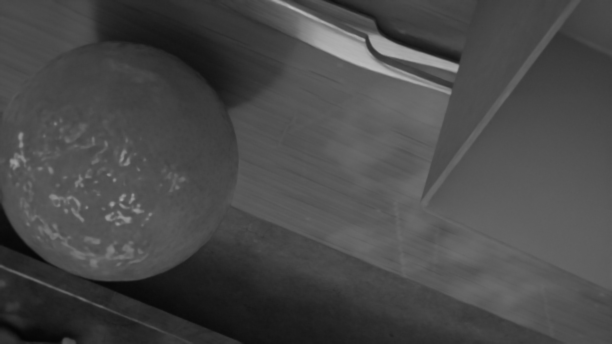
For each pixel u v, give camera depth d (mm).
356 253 348
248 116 317
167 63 282
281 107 310
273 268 1925
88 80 271
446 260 339
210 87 290
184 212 274
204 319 2101
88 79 271
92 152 264
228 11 290
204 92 284
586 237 230
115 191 265
